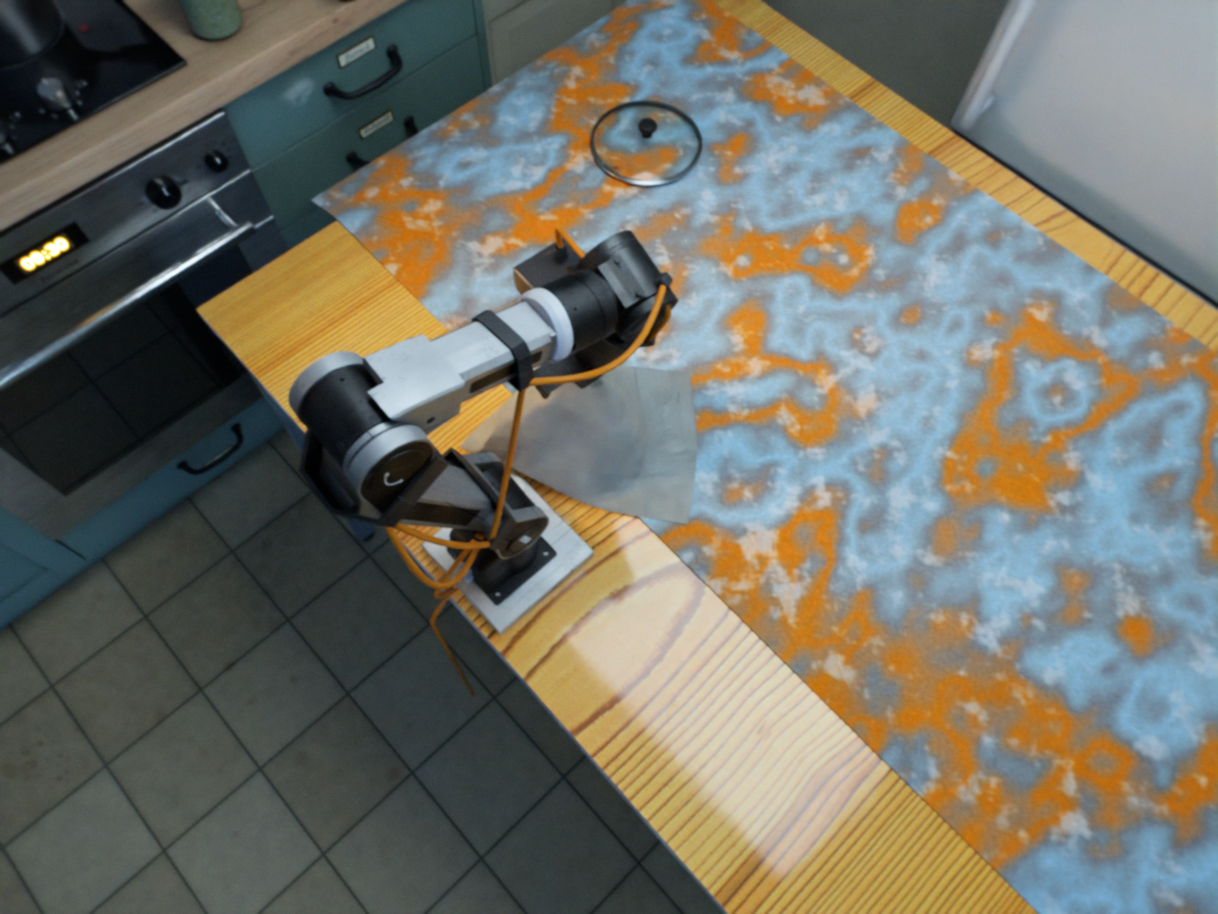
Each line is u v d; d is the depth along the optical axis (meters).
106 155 1.158
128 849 1.609
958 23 2.067
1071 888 0.878
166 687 1.733
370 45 1.358
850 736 0.939
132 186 1.213
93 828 1.623
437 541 0.708
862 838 0.897
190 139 1.227
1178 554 1.030
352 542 1.867
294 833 1.623
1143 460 1.082
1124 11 1.159
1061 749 0.934
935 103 2.248
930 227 1.234
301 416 0.629
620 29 1.402
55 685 1.732
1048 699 0.956
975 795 0.913
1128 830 0.901
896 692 0.957
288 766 1.673
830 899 0.873
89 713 1.710
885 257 1.211
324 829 1.626
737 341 1.149
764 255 1.210
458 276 1.188
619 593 1.003
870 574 1.014
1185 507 1.056
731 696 0.955
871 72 2.333
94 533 1.671
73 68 1.189
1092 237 1.234
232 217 1.336
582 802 1.652
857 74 1.366
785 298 1.179
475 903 1.577
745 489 1.058
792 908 0.869
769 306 1.173
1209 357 1.147
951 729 0.941
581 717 0.944
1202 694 0.961
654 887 1.592
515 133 1.298
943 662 0.972
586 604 0.997
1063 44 1.242
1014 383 1.127
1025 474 1.072
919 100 2.277
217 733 1.697
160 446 1.602
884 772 0.924
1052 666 0.972
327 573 1.837
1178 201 1.261
